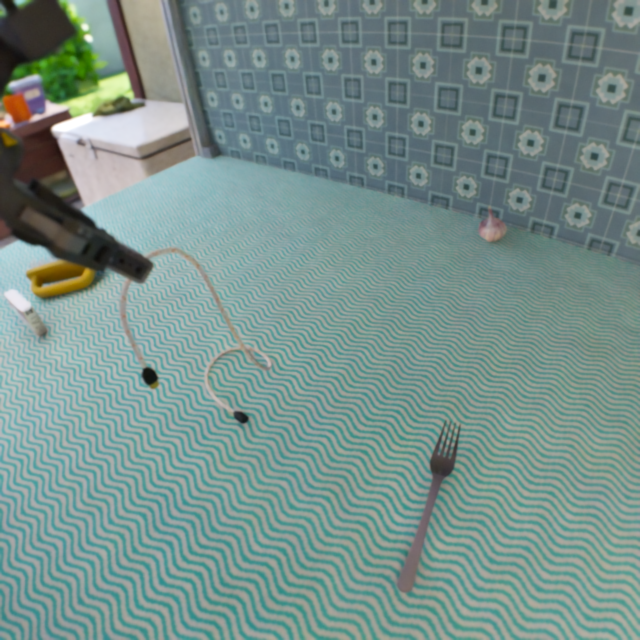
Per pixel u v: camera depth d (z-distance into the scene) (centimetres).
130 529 44.7
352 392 57.2
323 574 40.0
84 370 64.4
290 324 68.7
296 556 41.5
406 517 43.7
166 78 220.8
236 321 70.4
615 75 59.2
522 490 44.5
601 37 57.3
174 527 44.6
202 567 41.2
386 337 64.6
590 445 47.6
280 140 114.4
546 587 36.8
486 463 47.5
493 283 72.5
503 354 59.9
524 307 67.1
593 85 62.1
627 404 51.2
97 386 61.6
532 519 42.0
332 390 57.7
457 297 70.4
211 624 37.0
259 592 39.1
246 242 89.9
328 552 41.6
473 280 73.6
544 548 39.6
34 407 59.3
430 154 88.9
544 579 37.3
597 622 33.7
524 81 68.7
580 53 60.6
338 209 97.9
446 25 71.2
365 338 64.8
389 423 52.9
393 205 97.3
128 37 221.1
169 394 59.4
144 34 211.2
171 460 51.2
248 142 122.9
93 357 66.6
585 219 75.4
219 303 43.0
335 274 78.2
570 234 78.9
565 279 71.8
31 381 63.5
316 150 108.4
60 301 79.7
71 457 52.3
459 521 42.8
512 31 65.1
